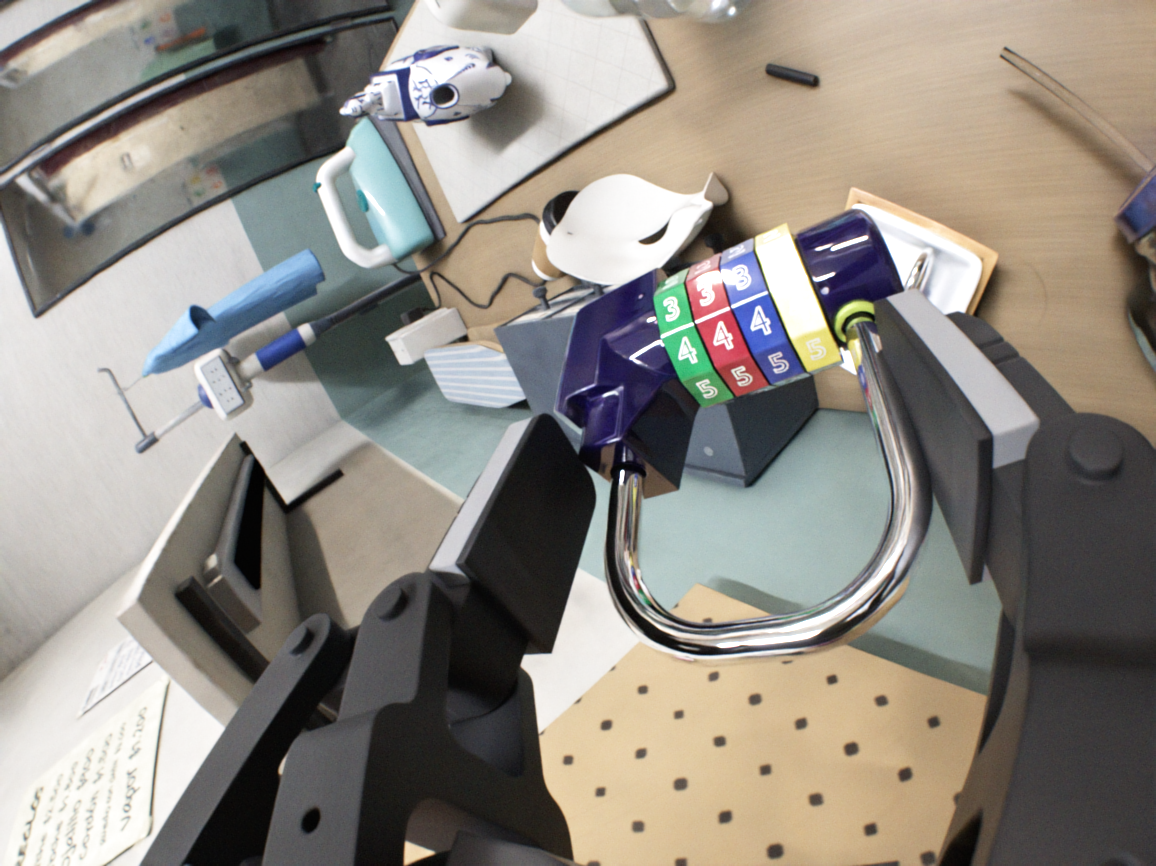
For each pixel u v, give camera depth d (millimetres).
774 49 245
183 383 1062
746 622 61
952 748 125
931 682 153
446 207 689
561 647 287
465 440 706
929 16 162
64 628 815
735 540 310
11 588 736
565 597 76
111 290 892
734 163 326
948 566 213
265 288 847
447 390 827
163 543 226
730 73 279
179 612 193
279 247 1169
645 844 147
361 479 753
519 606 66
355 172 682
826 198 289
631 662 236
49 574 825
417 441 806
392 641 50
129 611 155
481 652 59
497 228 620
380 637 52
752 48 255
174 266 996
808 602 241
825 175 279
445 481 599
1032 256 198
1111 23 84
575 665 270
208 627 210
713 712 191
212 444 1132
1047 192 171
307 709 52
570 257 352
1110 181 136
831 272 72
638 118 362
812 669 188
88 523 910
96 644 605
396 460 762
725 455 347
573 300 481
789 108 267
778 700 183
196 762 276
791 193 307
